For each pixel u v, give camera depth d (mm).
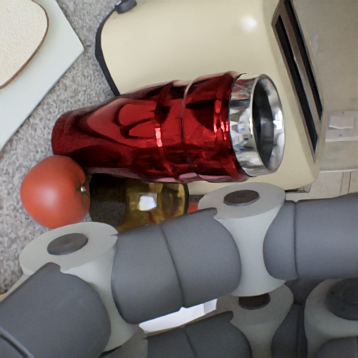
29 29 345
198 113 295
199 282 89
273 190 101
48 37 382
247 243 92
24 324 65
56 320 70
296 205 93
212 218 93
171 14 393
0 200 339
